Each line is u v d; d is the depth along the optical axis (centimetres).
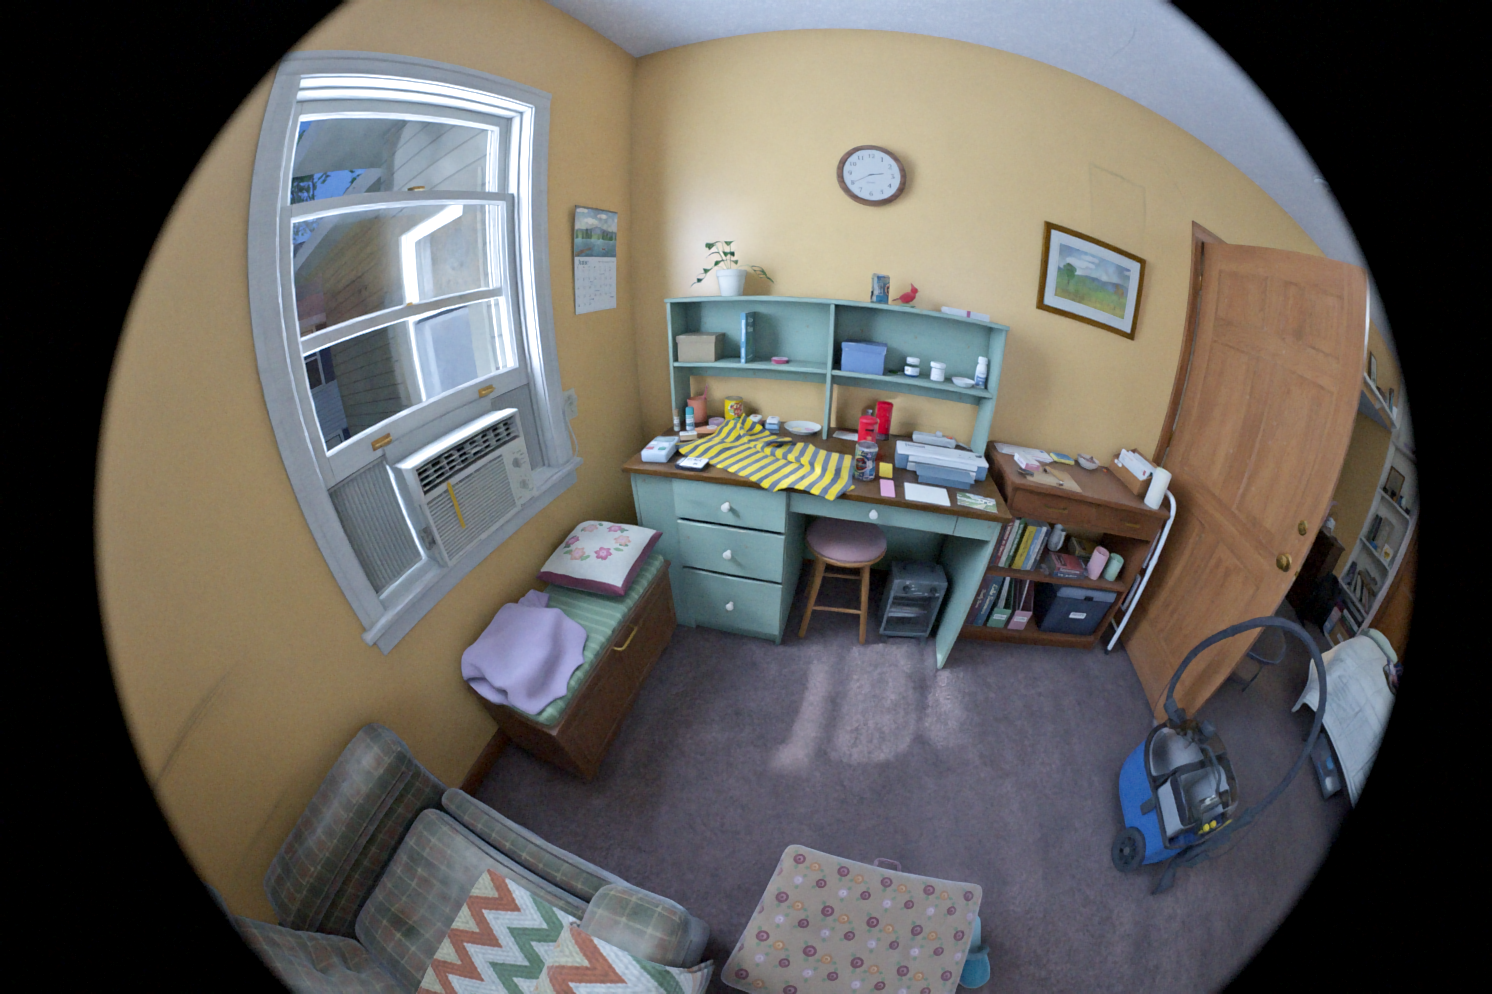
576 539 129.2
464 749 96.6
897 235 124.5
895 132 100.2
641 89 104.7
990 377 132.3
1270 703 78.4
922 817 99.5
